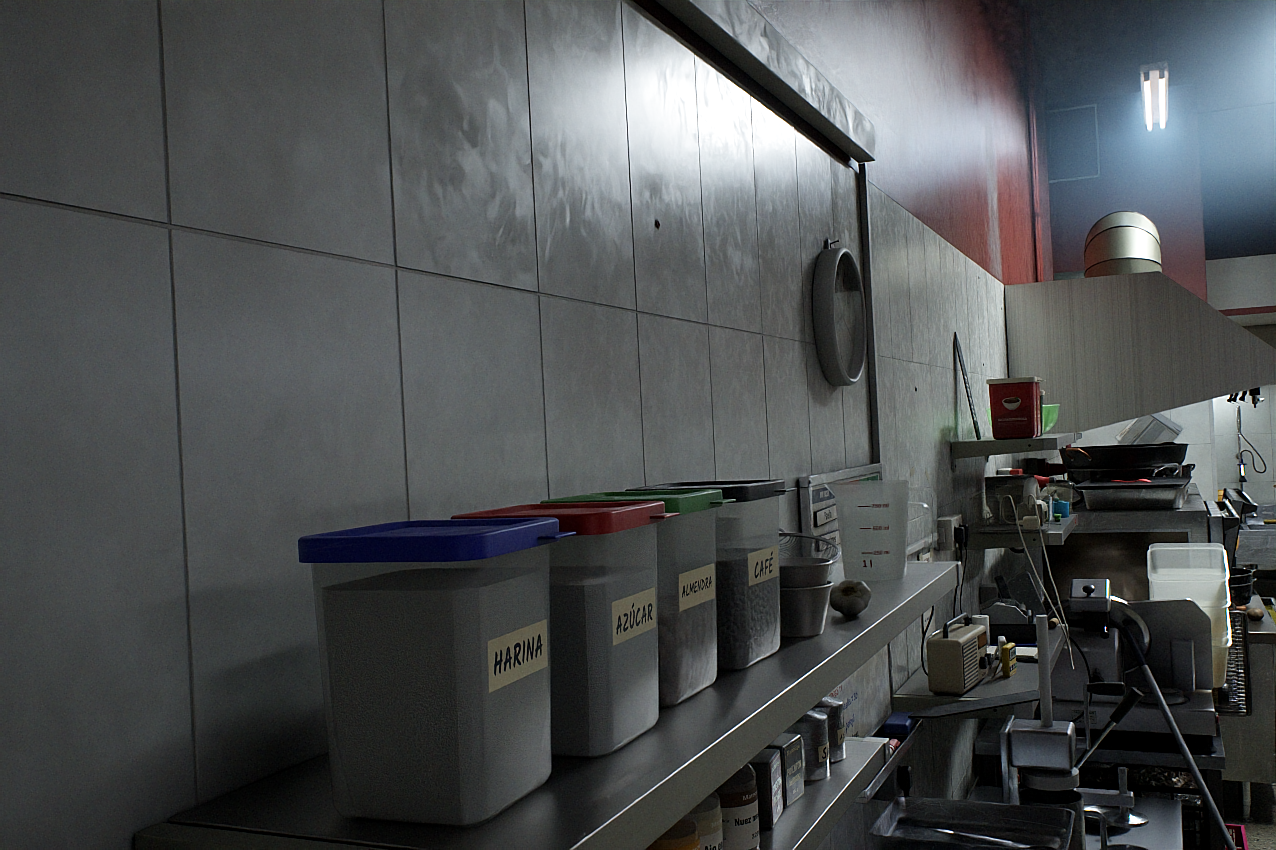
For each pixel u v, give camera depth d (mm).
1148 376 4702
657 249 1531
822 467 2211
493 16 1175
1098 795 2747
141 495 744
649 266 1505
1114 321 4750
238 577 818
